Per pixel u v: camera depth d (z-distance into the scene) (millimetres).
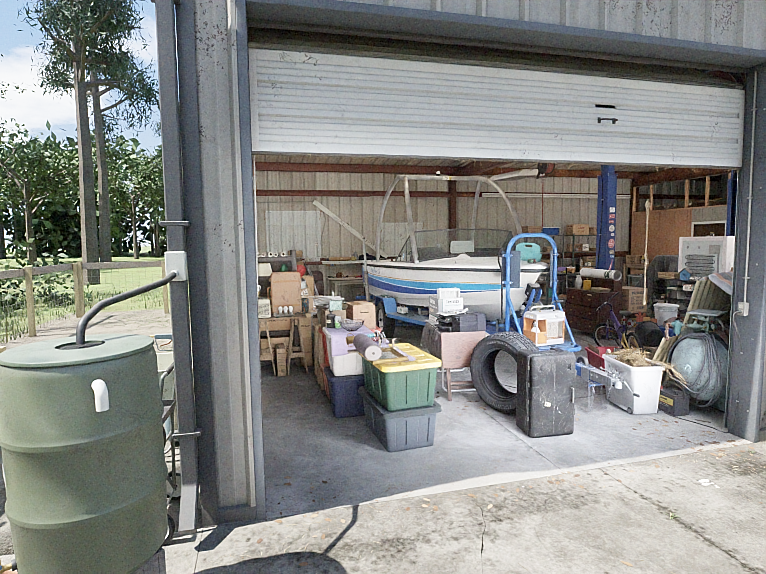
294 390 5487
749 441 3893
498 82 3298
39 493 1694
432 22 2941
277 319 5962
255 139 2937
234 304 2802
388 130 3136
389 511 2992
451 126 3256
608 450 3794
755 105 3730
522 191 13780
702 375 4307
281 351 6051
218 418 2835
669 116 3663
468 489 3242
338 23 2935
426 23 2954
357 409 4623
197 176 2661
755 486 3187
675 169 13100
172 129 2546
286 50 2986
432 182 13093
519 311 7781
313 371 6285
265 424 4467
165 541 2663
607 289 7826
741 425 3959
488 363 5027
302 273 8814
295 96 2976
